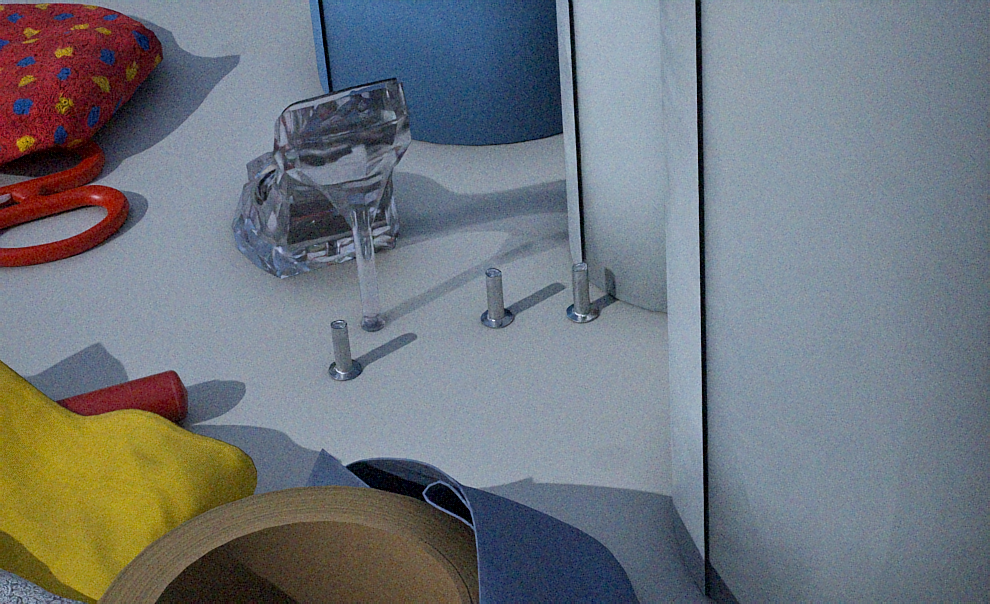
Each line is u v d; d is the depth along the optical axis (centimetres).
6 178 83.9
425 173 82.4
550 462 70.0
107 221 80.3
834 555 60.5
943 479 58.2
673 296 61.6
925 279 54.8
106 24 90.1
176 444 67.7
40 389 74.4
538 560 62.2
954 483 58.3
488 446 70.8
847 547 60.2
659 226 73.3
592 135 73.0
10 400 70.5
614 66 70.7
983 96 51.8
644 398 72.0
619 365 73.4
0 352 76.0
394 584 62.0
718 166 56.4
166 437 67.8
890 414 57.3
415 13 80.7
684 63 56.0
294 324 76.1
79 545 65.3
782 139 54.2
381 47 82.3
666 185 60.3
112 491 66.4
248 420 72.5
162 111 86.7
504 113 82.6
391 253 78.8
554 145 83.2
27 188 82.2
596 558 64.0
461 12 80.3
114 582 60.2
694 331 60.2
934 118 52.3
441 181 81.9
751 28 53.2
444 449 70.8
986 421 57.2
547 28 81.1
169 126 85.8
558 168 82.0
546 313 75.7
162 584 60.0
